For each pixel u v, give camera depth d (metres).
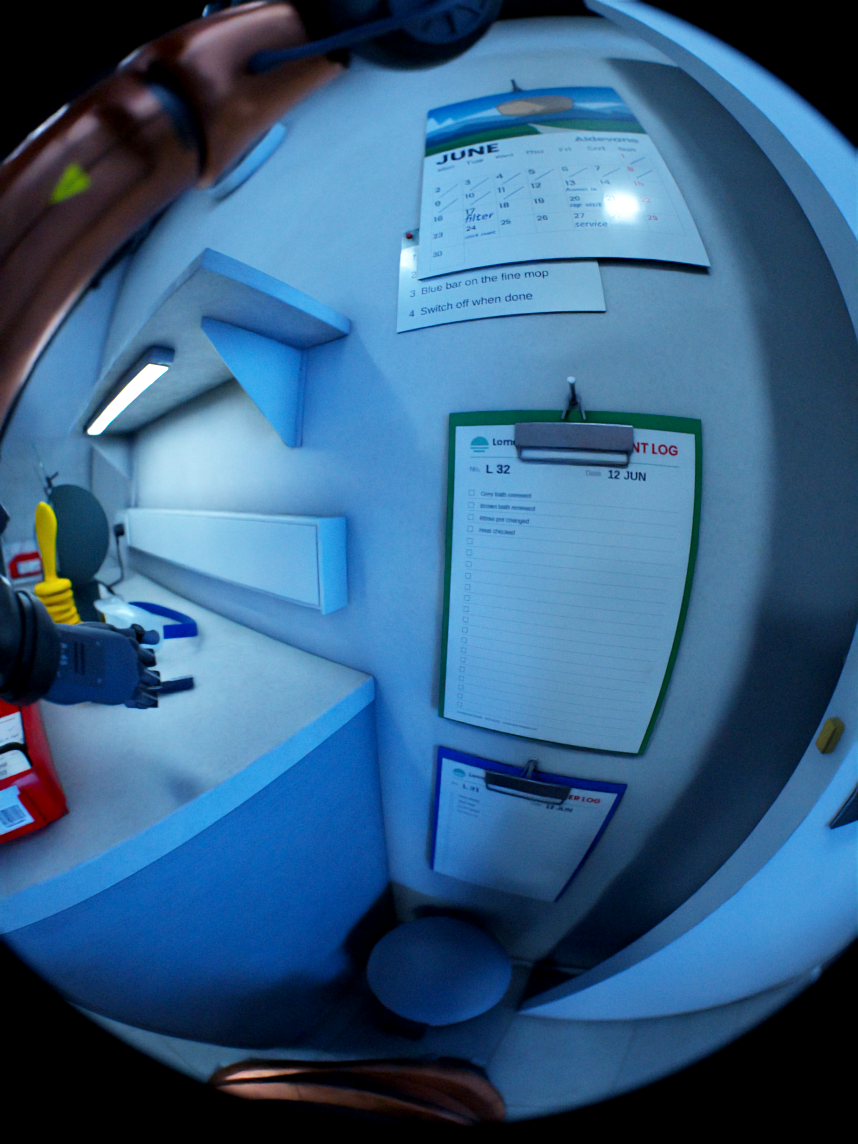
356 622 0.388
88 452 1.036
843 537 0.148
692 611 0.233
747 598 0.207
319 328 0.317
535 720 0.297
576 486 0.260
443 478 0.318
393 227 0.297
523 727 0.303
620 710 0.260
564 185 0.201
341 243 0.330
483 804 0.341
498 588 0.300
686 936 0.090
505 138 0.204
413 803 0.400
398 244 0.298
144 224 0.055
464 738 0.347
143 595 0.577
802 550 0.175
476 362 0.287
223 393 0.460
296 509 0.407
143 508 0.678
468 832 0.357
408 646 0.361
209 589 0.541
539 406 0.270
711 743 0.225
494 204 0.238
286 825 0.248
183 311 0.221
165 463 0.585
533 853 0.318
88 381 0.946
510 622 0.298
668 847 0.243
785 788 0.098
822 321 0.116
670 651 0.237
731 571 0.213
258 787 0.222
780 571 0.189
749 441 0.191
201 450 0.504
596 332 0.236
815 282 0.103
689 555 0.225
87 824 0.094
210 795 0.177
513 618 0.297
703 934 0.082
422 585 0.343
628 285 0.212
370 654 0.386
